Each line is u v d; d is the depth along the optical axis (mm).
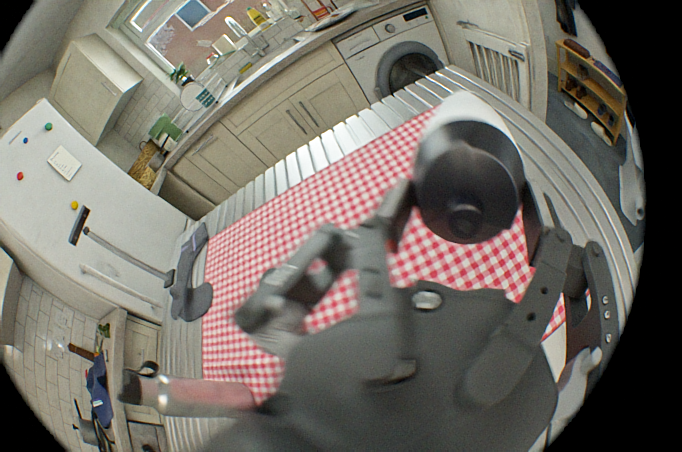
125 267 615
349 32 811
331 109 1090
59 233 397
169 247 854
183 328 482
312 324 315
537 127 223
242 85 946
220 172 1253
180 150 1053
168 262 812
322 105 1068
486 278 205
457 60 856
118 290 544
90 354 512
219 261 534
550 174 186
